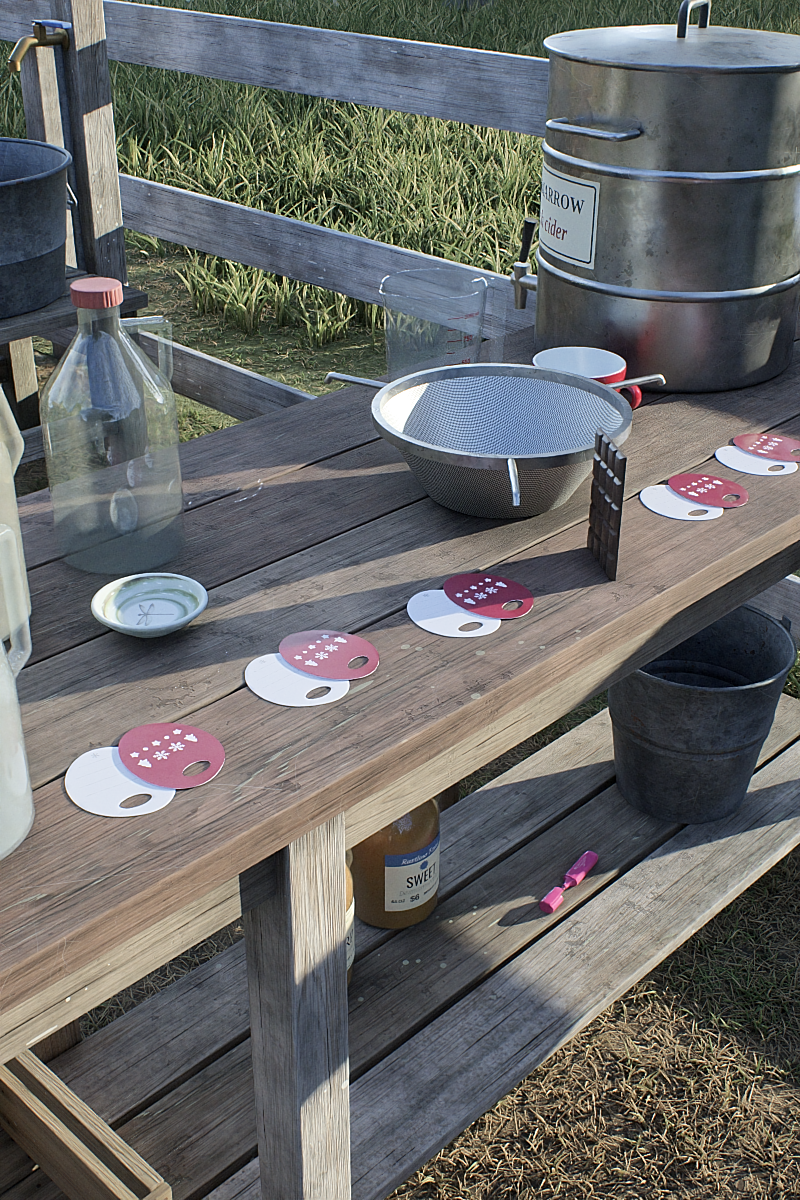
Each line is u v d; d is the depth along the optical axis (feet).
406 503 4.544
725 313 5.282
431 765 3.715
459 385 4.839
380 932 5.779
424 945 5.709
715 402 5.363
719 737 6.092
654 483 4.693
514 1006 5.416
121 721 3.411
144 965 3.161
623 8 38.302
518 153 20.051
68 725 3.394
